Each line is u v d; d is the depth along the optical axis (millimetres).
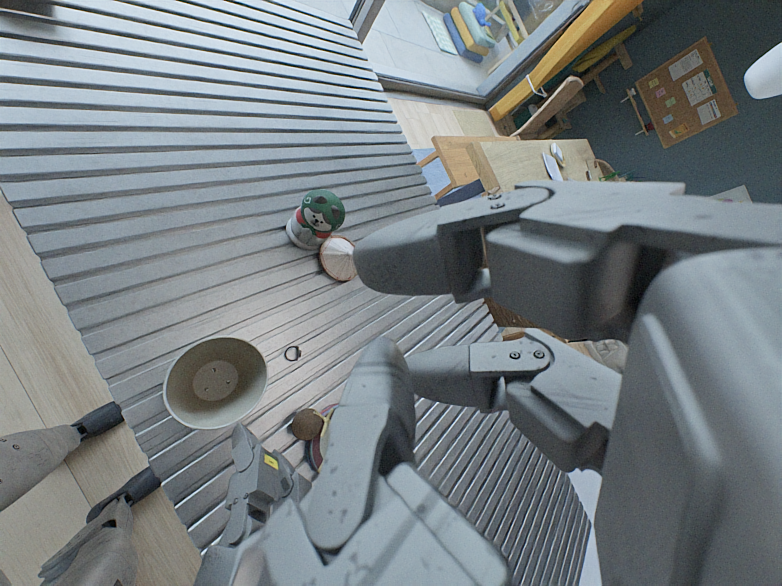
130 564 441
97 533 533
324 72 634
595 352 3110
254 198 460
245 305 399
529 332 104
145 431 304
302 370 423
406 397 72
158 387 329
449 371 103
